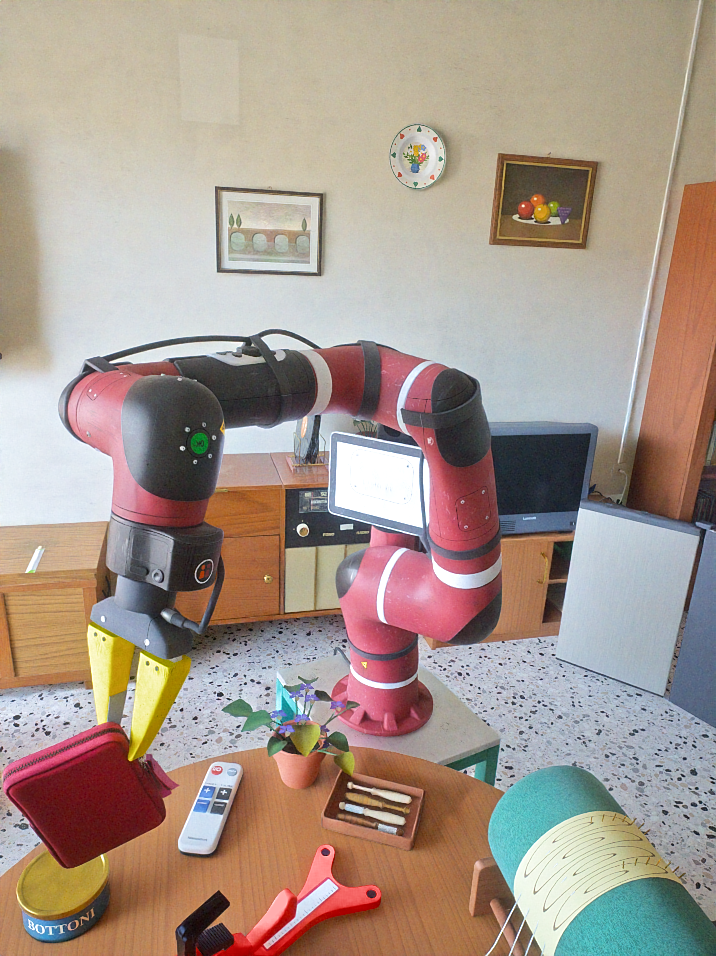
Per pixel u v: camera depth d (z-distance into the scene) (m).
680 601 2.425
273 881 0.918
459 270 2.776
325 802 1.053
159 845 0.964
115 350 2.553
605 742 2.328
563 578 2.893
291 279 2.626
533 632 2.942
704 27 2.701
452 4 2.454
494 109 2.606
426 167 2.608
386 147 2.556
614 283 2.963
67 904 0.821
